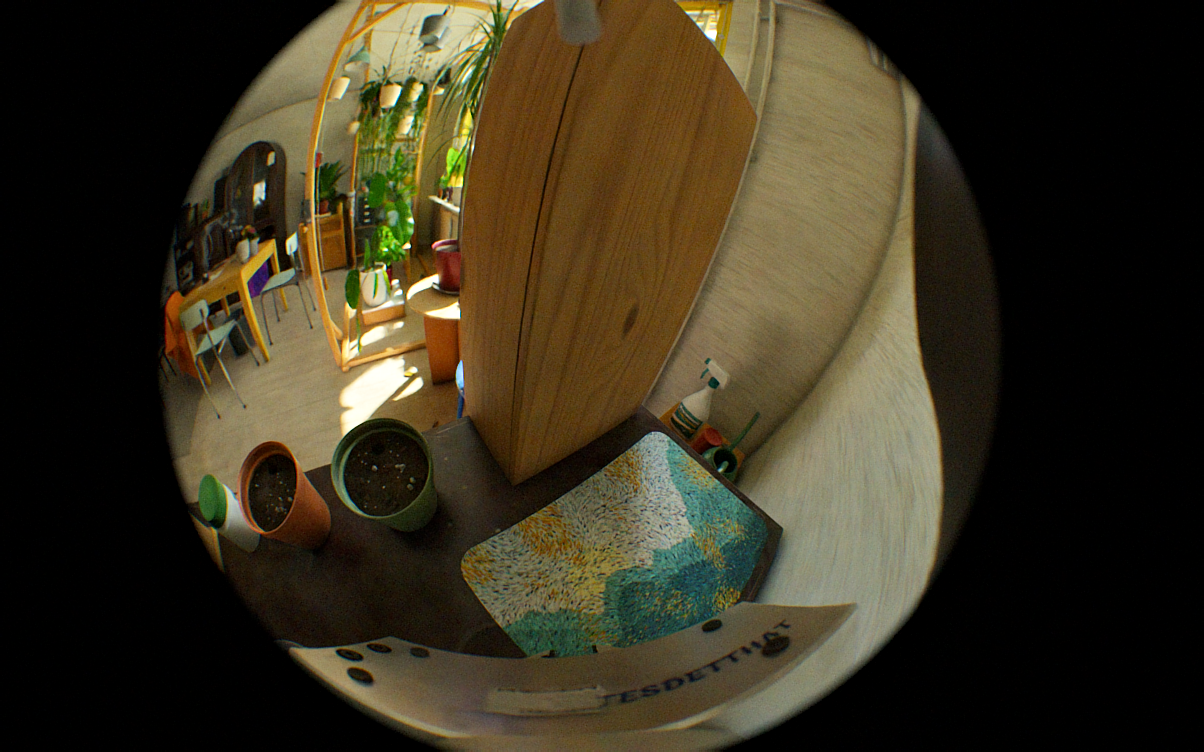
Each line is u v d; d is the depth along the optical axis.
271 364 0.961
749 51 0.322
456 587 0.139
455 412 1.298
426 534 0.169
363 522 0.149
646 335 0.230
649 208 0.134
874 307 0.341
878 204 0.292
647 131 0.097
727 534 0.222
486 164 0.130
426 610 0.111
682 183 0.138
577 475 0.266
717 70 0.085
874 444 0.163
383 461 0.157
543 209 0.101
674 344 0.919
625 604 0.154
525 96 0.089
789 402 0.665
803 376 0.618
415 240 3.011
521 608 0.138
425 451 0.179
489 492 0.225
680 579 0.177
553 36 0.062
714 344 0.843
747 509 0.251
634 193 0.120
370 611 0.084
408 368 1.439
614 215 0.121
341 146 1.601
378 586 0.108
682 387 0.983
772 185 0.537
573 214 0.106
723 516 0.242
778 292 0.632
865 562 0.063
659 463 0.296
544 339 0.143
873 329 0.313
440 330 1.231
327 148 1.459
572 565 0.181
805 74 0.241
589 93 0.069
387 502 0.135
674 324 0.264
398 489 0.146
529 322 0.130
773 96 0.382
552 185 0.093
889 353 0.214
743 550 0.203
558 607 0.145
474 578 0.149
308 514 0.097
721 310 0.795
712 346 0.851
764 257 0.637
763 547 0.204
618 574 0.179
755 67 0.354
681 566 0.189
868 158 0.250
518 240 0.121
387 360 1.432
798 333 0.610
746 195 0.612
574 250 0.119
